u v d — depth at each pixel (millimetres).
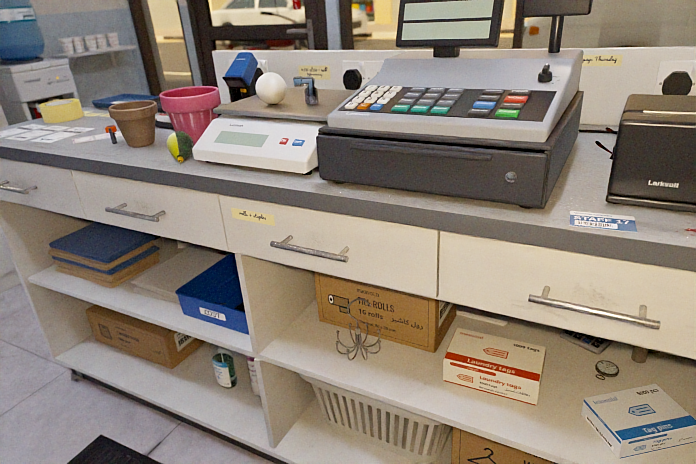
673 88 1047
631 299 728
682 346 722
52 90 2768
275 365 1339
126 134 1254
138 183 1160
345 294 1283
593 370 1144
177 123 1214
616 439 932
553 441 979
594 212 770
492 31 965
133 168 1140
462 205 825
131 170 1146
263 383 1302
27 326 2219
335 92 1237
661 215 747
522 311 820
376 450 1382
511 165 756
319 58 1472
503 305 833
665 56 1081
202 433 1613
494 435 1002
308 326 1357
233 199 1033
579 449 960
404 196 876
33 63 2669
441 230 825
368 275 945
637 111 769
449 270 854
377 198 875
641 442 928
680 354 728
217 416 1529
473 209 808
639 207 776
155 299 1528
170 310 1469
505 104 818
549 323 806
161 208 1158
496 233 780
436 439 1281
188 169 1089
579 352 1200
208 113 1217
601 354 1190
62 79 2806
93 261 1597
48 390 1843
